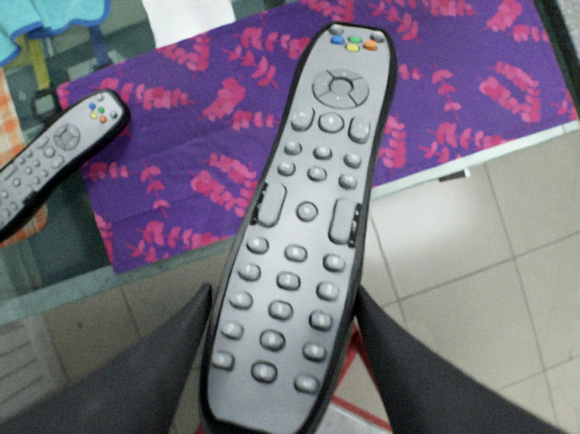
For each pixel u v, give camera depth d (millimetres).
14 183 361
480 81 403
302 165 165
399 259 1359
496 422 74
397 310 1361
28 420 70
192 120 401
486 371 1366
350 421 549
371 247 1357
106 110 374
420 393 86
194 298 140
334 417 549
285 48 400
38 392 1195
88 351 1350
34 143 365
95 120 370
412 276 1360
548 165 1362
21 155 364
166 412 95
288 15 400
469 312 1363
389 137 403
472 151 404
